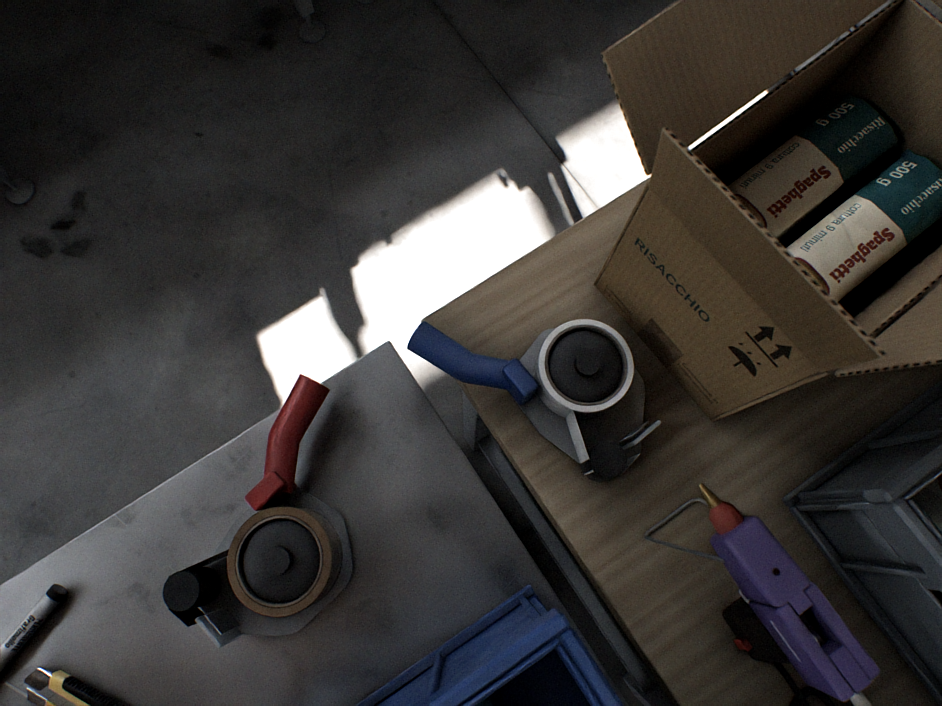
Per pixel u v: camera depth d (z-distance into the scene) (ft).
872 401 2.091
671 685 1.882
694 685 1.881
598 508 2.017
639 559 1.975
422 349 1.992
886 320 1.439
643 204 1.616
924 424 1.861
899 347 1.273
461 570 1.975
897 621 1.822
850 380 2.110
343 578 1.936
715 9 1.452
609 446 1.860
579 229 2.263
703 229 1.401
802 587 1.457
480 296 2.203
